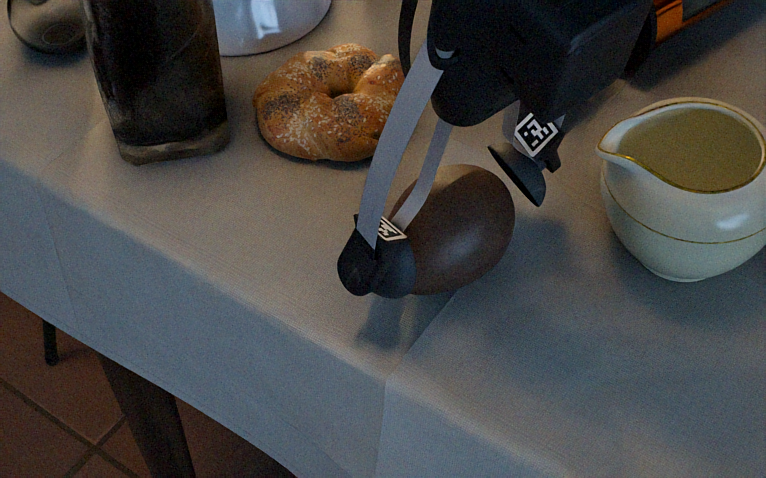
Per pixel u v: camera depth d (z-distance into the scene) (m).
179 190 0.657
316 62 0.681
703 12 0.689
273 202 0.648
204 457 1.404
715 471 0.527
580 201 0.639
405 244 0.527
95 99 0.710
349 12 0.755
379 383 0.573
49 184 0.667
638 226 0.553
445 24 0.402
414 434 0.581
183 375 0.720
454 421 0.555
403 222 0.533
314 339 0.589
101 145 0.683
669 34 0.681
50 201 0.676
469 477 0.575
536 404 0.556
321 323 0.592
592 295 0.597
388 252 0.521
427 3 0.758
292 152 0.661
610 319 0.586
